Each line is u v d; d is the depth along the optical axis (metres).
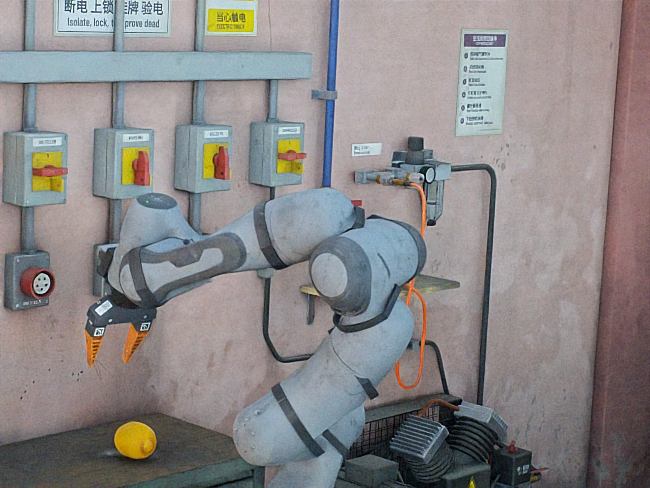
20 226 3.184
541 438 4.648
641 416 4.944
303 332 3.836
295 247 2.461
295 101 3.701
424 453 3.784
